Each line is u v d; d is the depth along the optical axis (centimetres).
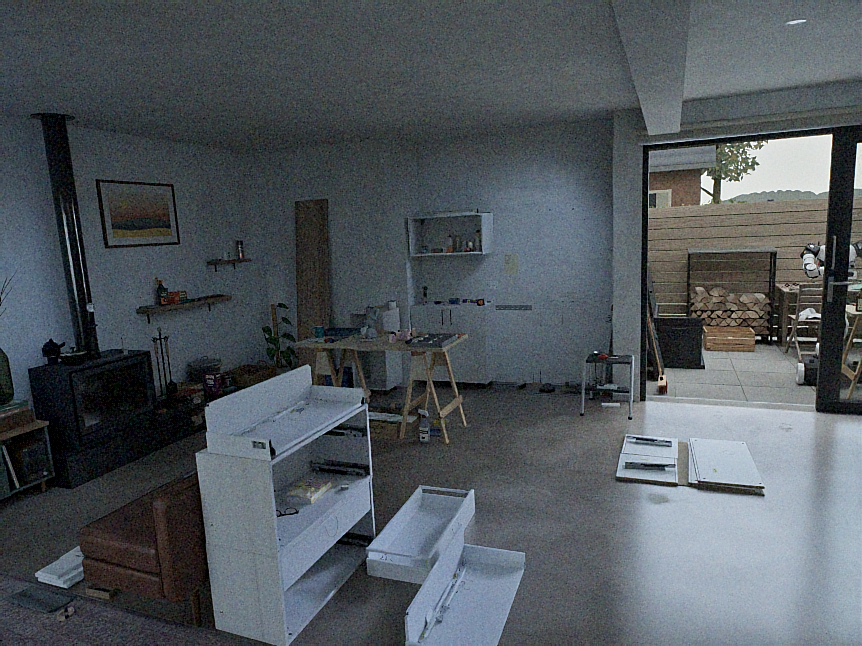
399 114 474.8
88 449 417.1
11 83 331.8
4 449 374.7
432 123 522.5
